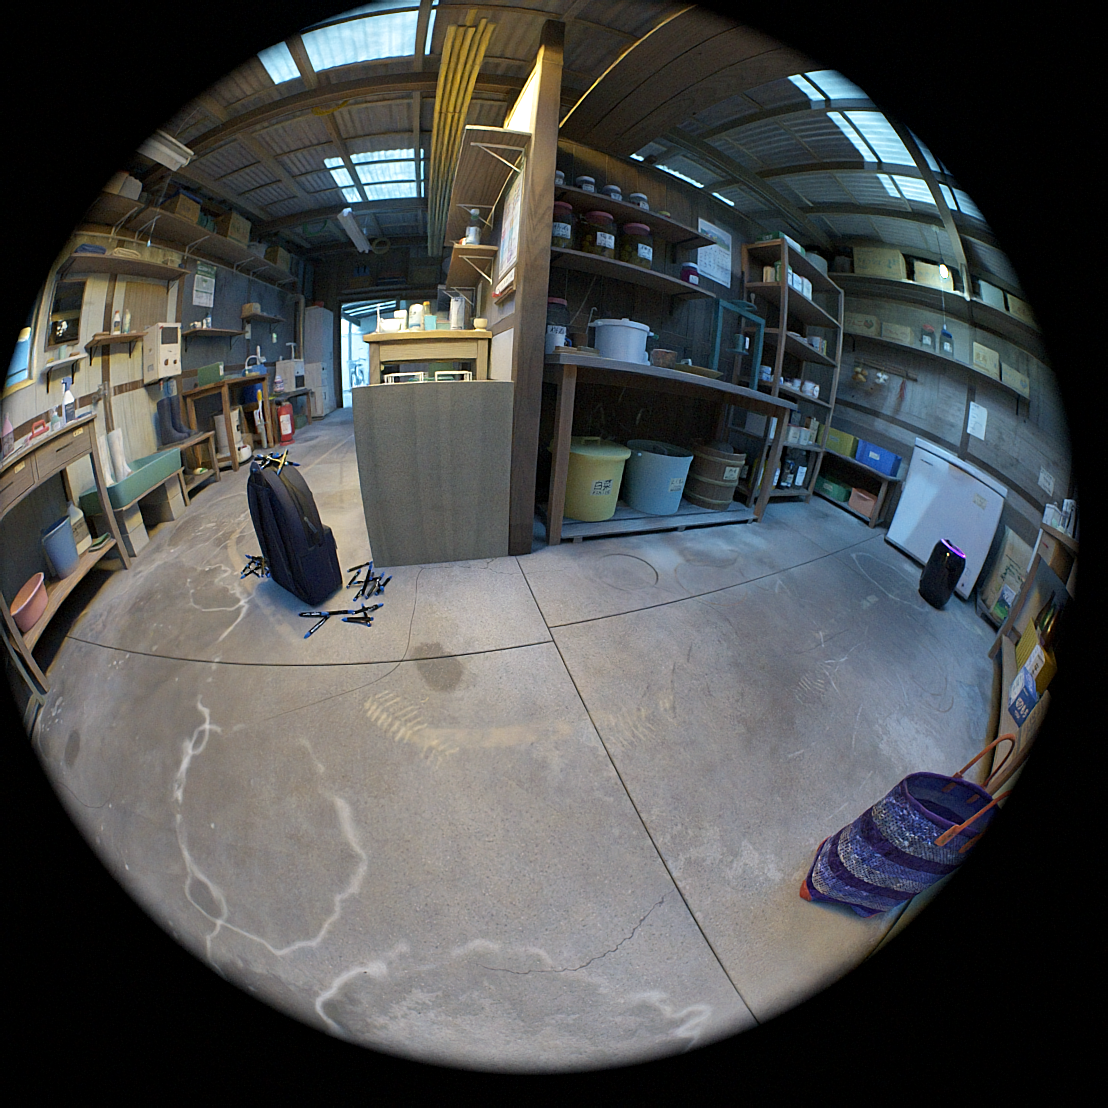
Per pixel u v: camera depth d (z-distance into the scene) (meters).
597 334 1.182
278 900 0.178
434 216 2.217
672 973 0.131
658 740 0.600
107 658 0.392
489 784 0.509
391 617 0.904
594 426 1.769
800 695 0.651
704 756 0.549
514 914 0.277
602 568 1.208
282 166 1.042
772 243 1.177
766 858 0.300
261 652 0.689
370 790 0.455
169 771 0.278
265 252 2.120
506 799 0.483
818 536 1.582
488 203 1.105
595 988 0.130
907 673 0.592
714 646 0.853
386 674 0.721
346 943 0.156
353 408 0.862
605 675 0.772
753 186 1.178
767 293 1.499
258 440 2.875
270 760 0.439
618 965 0.171
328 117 0.634
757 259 1.476
